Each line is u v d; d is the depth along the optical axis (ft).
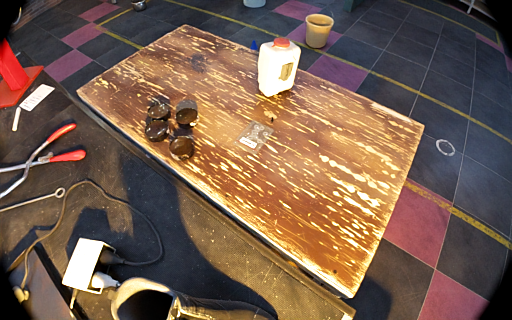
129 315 1.229
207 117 2.753
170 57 3.463
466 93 6.966
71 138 2.639
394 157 2.418
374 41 8.558
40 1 10.981
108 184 2.293
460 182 5.134
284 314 1.672
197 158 2.426
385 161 2.390
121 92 3.032
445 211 4.743
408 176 5.252
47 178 2.328
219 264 1.879
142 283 1.269
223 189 2.224
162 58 3.454
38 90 3.185
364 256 1.868
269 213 2.087
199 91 3.014
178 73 3.234
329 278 1.781
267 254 1.923
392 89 6.972
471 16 10.801
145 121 2.727
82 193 2.233
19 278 1.685
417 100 6.710
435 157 5.545
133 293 1.283
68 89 7.150
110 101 2.937
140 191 2.251
